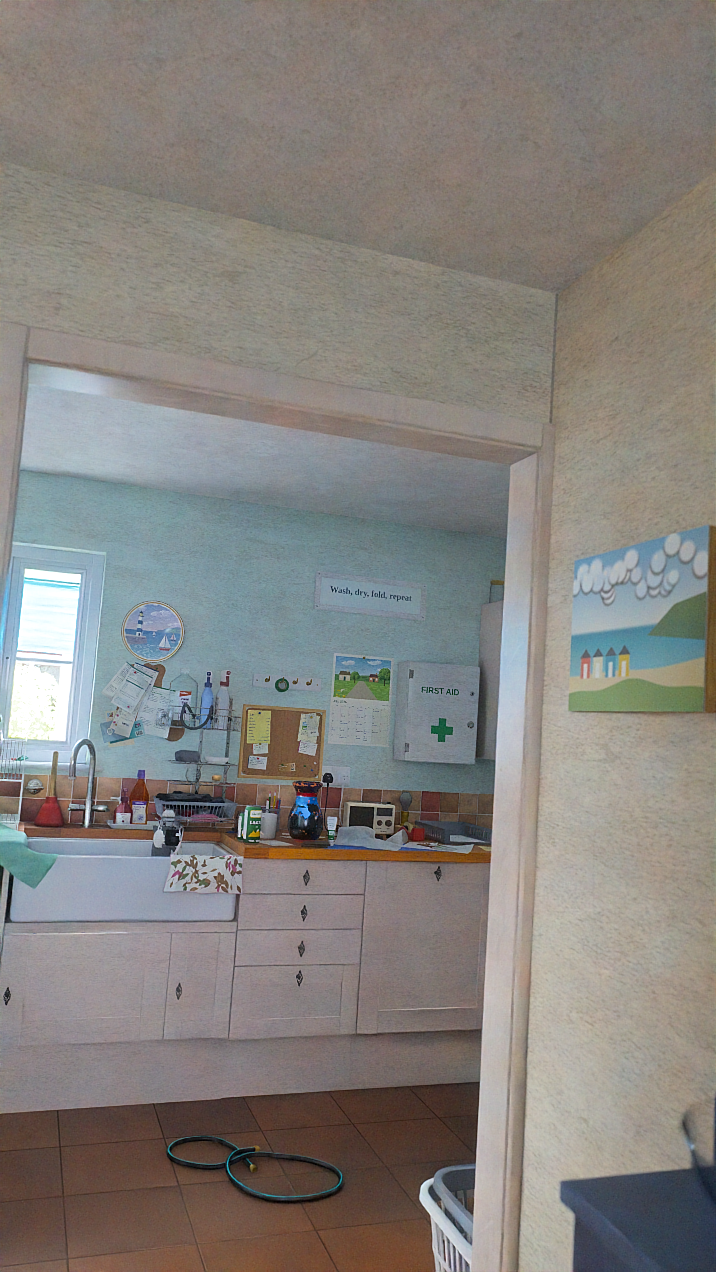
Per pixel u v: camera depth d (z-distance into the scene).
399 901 3.821
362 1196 2.901
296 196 1.831
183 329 1.869
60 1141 3.144
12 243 1.776
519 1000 1.981
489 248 1.977
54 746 4.114
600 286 1.989
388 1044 3.809
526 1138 1.949
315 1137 3.293
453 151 1.659
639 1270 0.899
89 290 1.815
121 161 1.755
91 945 3.421
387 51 1.428
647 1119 1.598
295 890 3.678
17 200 1.784
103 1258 2.488
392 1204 2.865
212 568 4.301
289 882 3.673
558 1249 1.807
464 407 2.047
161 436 3.447
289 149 1.684
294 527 4.442
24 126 1.671
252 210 1.891
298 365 1.942
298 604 4.420
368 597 4.527
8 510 1.725
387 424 1.994
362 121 1.594
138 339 1.839
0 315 1.759
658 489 1.732
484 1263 1.993
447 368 2.052
